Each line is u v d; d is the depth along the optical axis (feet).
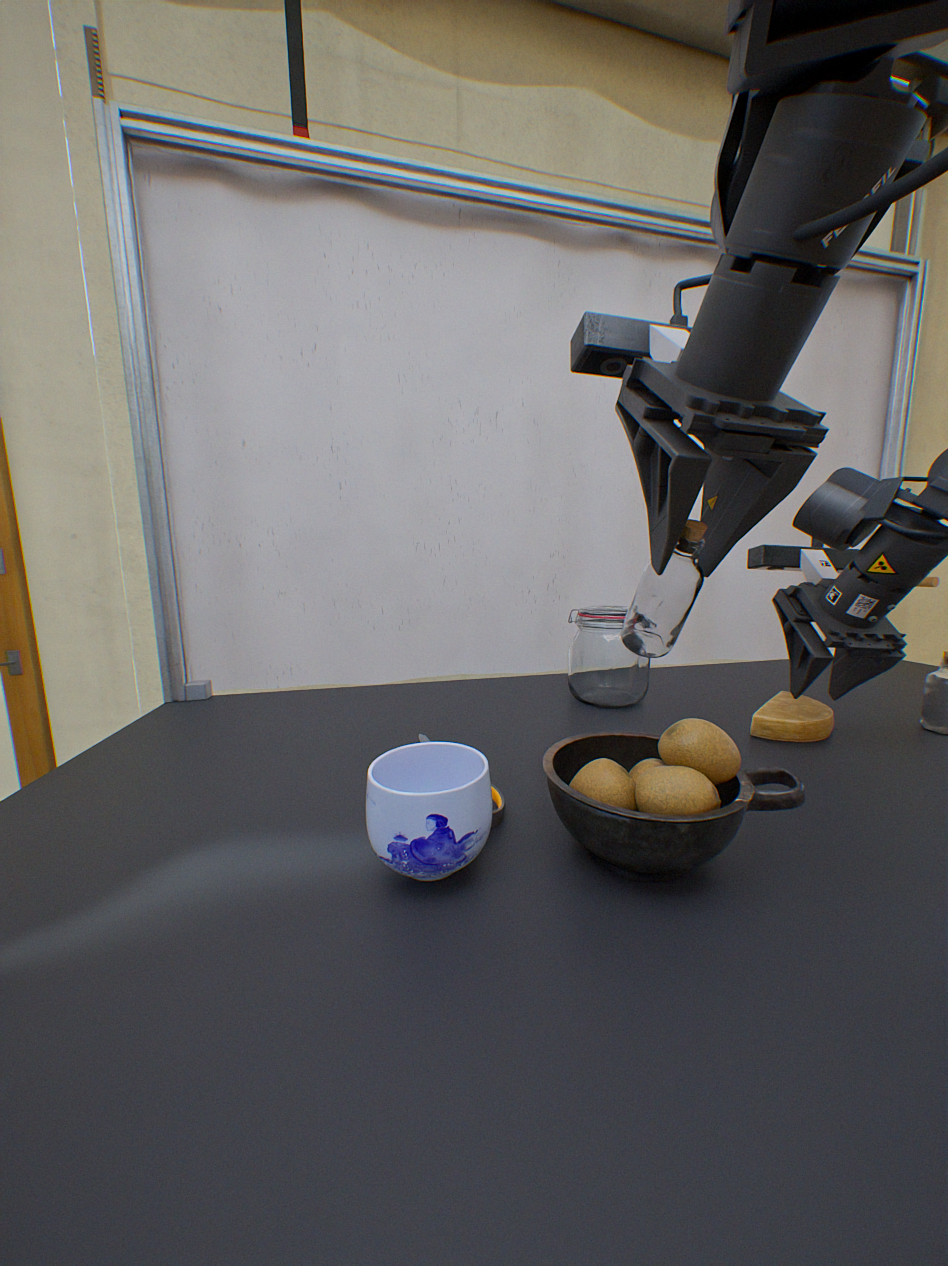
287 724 1.941
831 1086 0.575
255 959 0.769
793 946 0.787
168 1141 0.524
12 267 2.420
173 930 0.832
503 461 2.654
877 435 3.187
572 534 2.858
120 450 2.644
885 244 3.720
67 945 0.801
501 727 1.885
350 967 0.752
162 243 2.146
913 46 0.565
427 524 2.640
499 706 2.173
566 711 2.089
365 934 0.820
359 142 2.716
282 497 2.430
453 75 2.784
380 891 0.929
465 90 2.814
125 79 2.408
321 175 2.160
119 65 2.396
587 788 1.000
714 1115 0.545
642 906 0.883
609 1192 0.479
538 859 1.028
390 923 0.845
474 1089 0.575
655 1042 0.630
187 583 2.358
